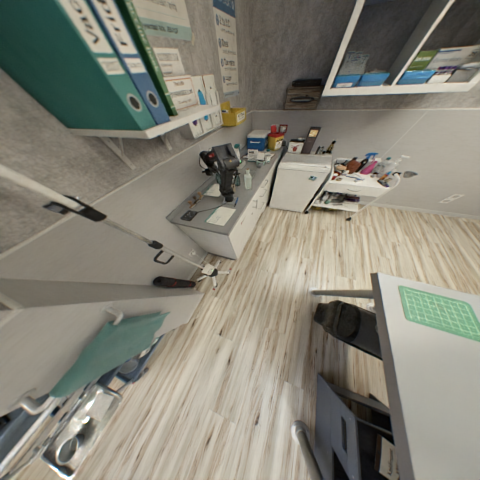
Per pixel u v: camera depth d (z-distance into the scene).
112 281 0.655
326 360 0.991
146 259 0.800
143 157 0.588
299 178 1.434
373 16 0.790
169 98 0.374
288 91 1.076
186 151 0.786
